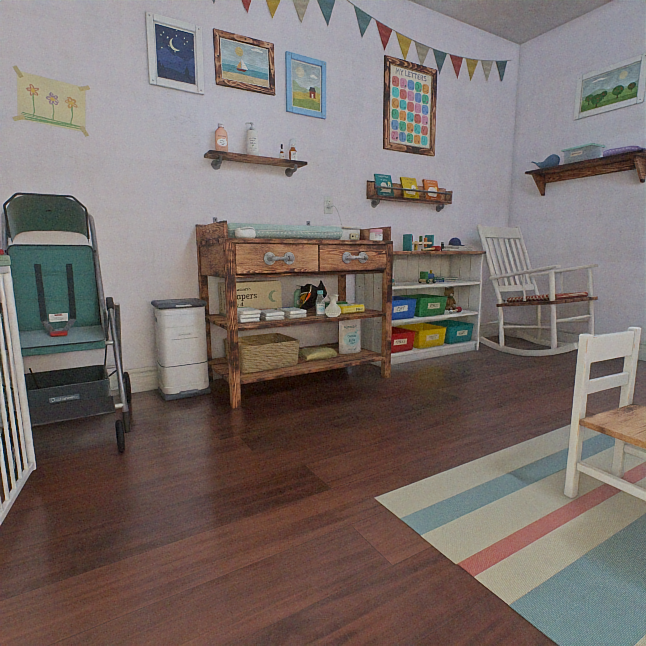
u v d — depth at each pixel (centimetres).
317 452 166.1
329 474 149.3
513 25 334.3
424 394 234.2
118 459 161.4
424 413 206.2
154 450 168.7
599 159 301.2
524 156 371.1
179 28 226.9
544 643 84.0
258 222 265.8
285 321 228.0
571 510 126.9
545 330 367.4
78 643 84.7
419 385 250.4
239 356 228.3
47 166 206.3
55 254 189.0
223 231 201.6
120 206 224.9
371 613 91.3
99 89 212.9
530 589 97.1
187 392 225.4
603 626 87.4
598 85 314.6
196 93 235.9
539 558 107.0
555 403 218.8
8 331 130.2
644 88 289.5
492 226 379.8
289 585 99.2
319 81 272.9
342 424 193.4
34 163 203.5
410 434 182.2
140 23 218.1
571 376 266.7
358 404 219.2
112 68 214.5
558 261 353.5
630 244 306.8
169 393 225.8
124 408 167.8
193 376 230.6
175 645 84.1
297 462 158.2
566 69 334.1
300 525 121.2
